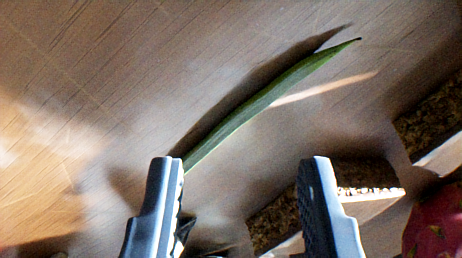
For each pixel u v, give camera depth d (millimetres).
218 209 294
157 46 166
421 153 216
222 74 183
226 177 257
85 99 185
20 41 156
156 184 163
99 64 170
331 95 205
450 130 202
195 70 179
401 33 174
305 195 151
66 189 243
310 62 174
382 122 235
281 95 184
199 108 199
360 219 280
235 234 341
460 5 156
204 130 214
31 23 151
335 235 125
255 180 267
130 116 198
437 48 186
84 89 180
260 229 304
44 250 313
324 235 127
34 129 197
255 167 253
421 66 196
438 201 336
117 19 154
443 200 333
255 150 237
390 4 159
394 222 424
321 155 255
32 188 238
